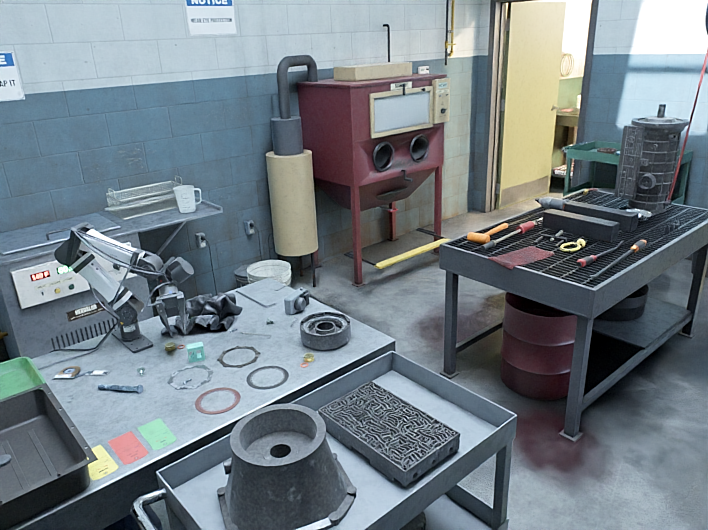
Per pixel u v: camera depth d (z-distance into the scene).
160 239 3.940
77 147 3.439
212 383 1.665
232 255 4.359
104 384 1.660
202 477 1.406
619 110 4.776
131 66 3.523
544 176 6.566
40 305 2.990
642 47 4.510
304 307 2.070
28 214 3.357
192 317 1.971
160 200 3.800
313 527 1.231
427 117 4.753
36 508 1.215
